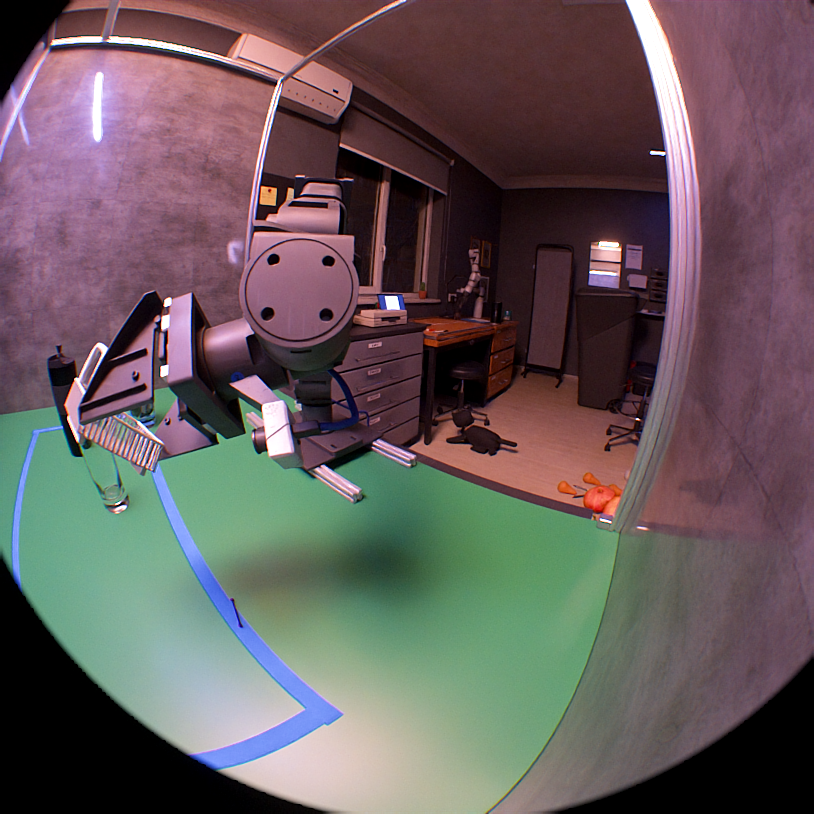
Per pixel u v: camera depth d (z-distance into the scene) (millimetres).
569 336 3941
